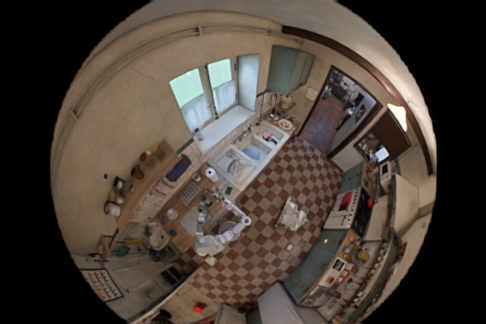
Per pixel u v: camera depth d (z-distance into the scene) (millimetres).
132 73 226
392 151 825
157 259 1153
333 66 903
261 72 1027
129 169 575
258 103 1492
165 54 291
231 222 1891
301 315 382
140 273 654
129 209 512
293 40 740
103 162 336
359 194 1311
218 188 1250
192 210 1235
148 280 687
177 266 1522
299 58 766
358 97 3177
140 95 370
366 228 1006
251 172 1463
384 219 690
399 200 389
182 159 978
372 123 1024
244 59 907
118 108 290
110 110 246
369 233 877
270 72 1092
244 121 1510
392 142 755
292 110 2350
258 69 955
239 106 1637
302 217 1792
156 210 1109
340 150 2064
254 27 402
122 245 666
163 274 1012
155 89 427
